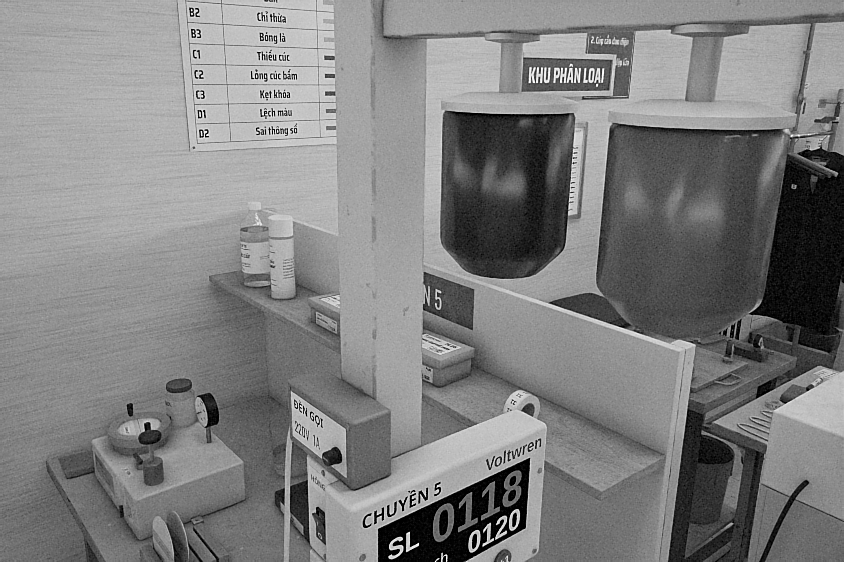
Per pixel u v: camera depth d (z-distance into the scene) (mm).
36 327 1873
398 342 682
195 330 2155
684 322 404
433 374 1401
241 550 1595
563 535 1382
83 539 2090
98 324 1971
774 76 4003
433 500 692
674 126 371
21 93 1731
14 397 1880
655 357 1148
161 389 2131
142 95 1904
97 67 1821
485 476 734
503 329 1414
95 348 1981
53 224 1841
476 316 1470
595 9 428
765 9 353
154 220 2000
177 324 2115
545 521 1415
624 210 404
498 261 509
